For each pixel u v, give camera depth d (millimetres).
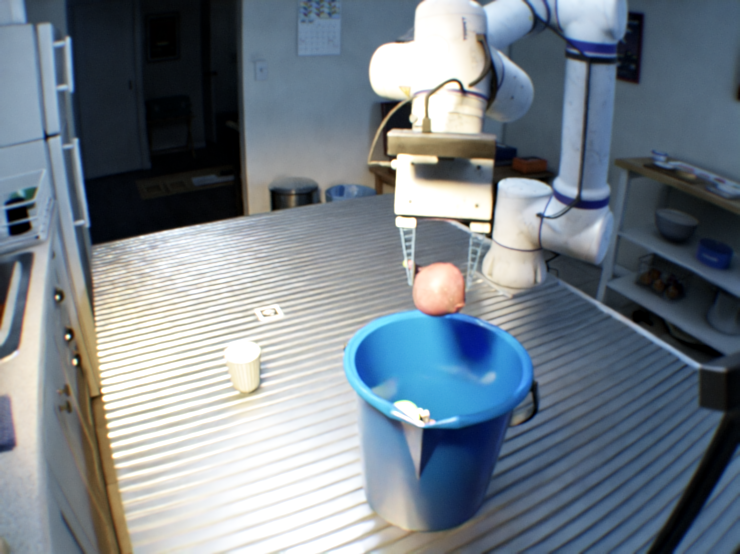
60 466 958
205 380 1101
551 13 1052
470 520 792
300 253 1708
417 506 739
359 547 744
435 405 925
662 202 2742
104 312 1343
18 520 499
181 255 1682
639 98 2780
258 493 835
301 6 2763
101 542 1110
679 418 994
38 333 869
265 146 3059
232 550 732
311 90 3046
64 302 1738
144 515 762
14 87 1381
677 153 2652
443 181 659
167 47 5599
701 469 332
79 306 1835
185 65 5828
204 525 765
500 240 1485
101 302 1388
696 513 341
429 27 619
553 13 1057
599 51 1048
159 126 6005
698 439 933
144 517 759
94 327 1902
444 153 582
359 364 789
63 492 872
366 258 1684
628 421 997
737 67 2138
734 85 2186
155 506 783
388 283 1532
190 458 892
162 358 1164
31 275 1086
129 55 4828
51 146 1540
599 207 1271
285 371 1151
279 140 3088
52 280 1518
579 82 1115
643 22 2557
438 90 573
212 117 6425
